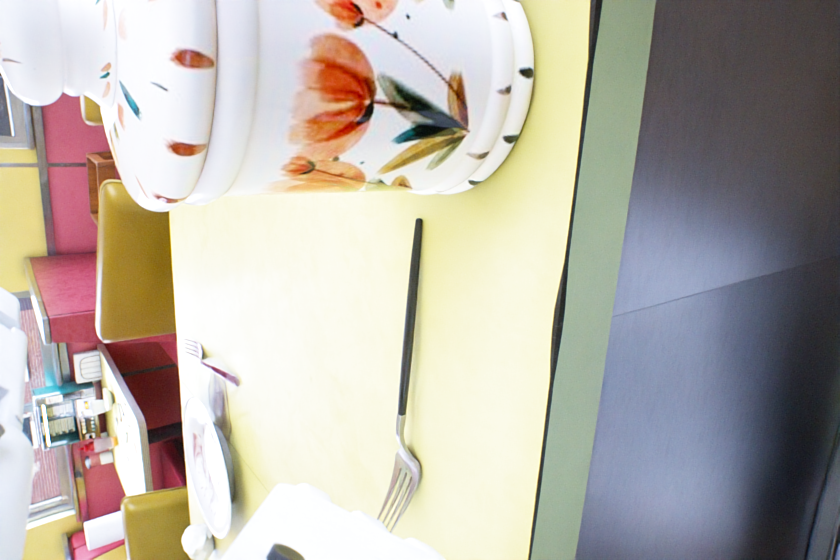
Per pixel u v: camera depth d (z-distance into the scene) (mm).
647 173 311
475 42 232
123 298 1128
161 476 3535
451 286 320
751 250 427
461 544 340
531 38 252
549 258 261
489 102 244
